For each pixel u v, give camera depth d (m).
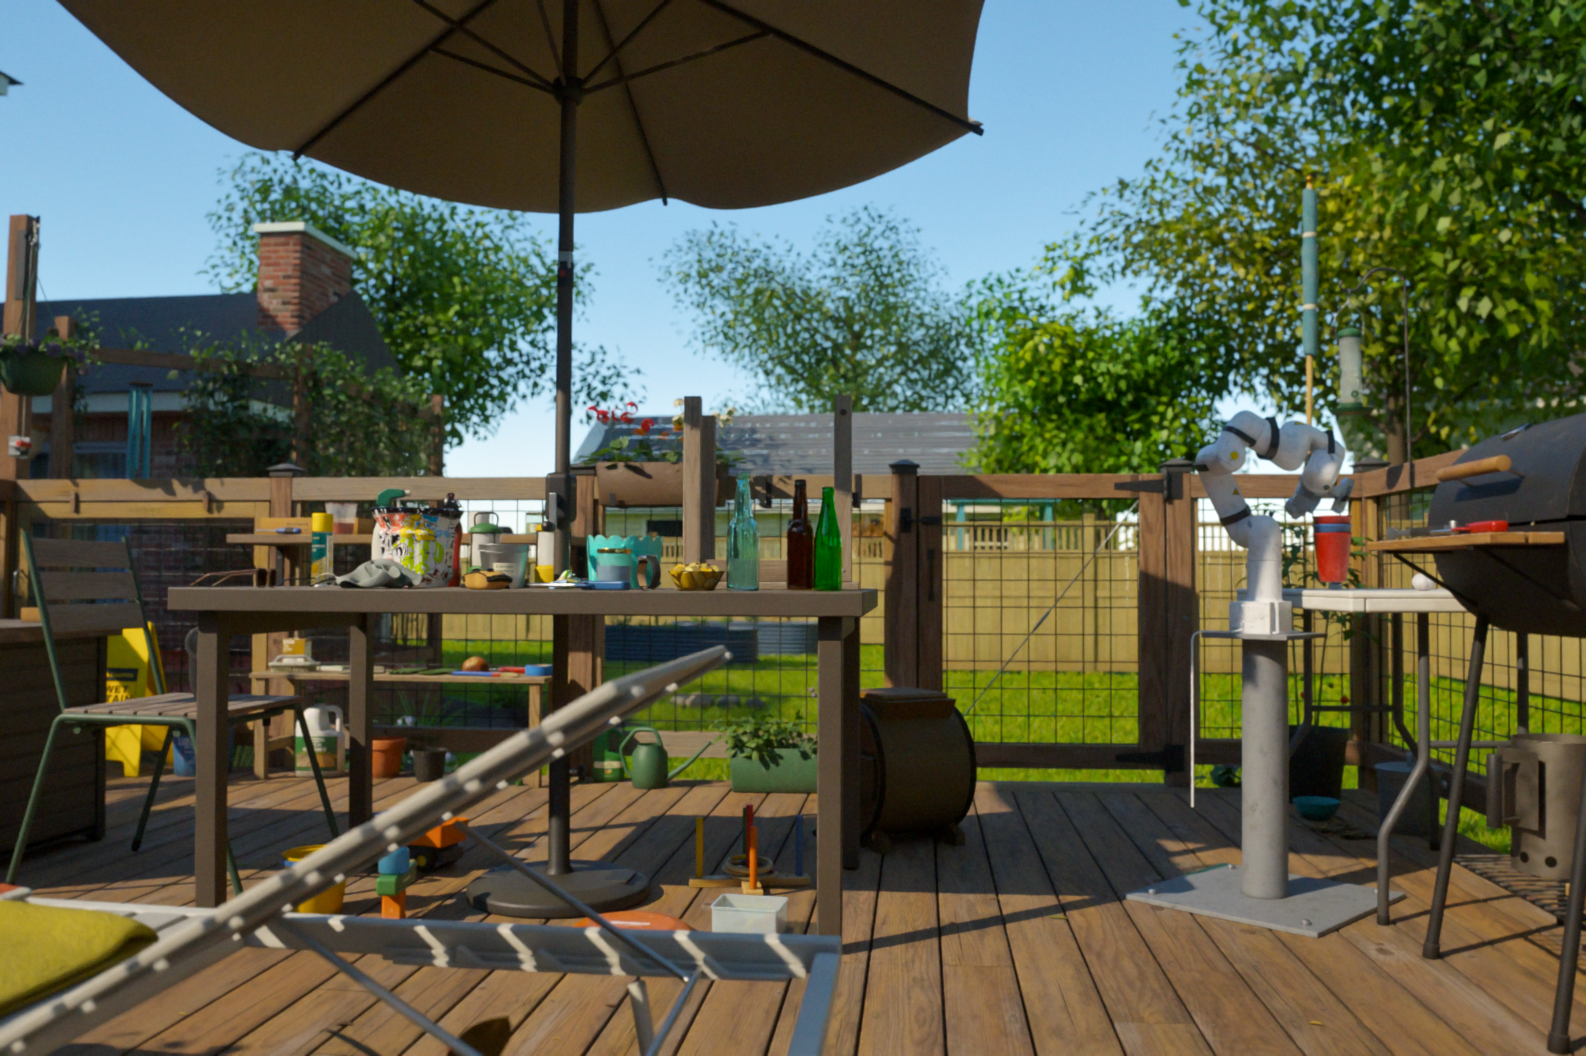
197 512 5.064
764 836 3.735
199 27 2.899
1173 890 3.022
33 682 3.261
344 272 14.145
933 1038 2.079
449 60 3.482
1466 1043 2.012
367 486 4.993
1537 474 2.106
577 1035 2.083
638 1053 2.006
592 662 4.876
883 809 3.501
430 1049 2.007
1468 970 2.396
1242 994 2.285
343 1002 2.225
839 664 2.569
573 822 3.930
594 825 3.886
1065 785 4.667
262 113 3.301
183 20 2.867
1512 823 2.323
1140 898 2.958
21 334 5.182
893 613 4.758
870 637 22.196
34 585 2.969
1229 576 15.390
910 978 2.399
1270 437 2.989
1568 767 2.265
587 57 3.536
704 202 4.096
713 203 4.063
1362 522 4.604
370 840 1.001
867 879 3.202
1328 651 15.184
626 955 1.481
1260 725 2.952
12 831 3.169
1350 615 4.323
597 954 1.501
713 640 16.801
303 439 8.245
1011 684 14.053
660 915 2.735
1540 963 2.430
